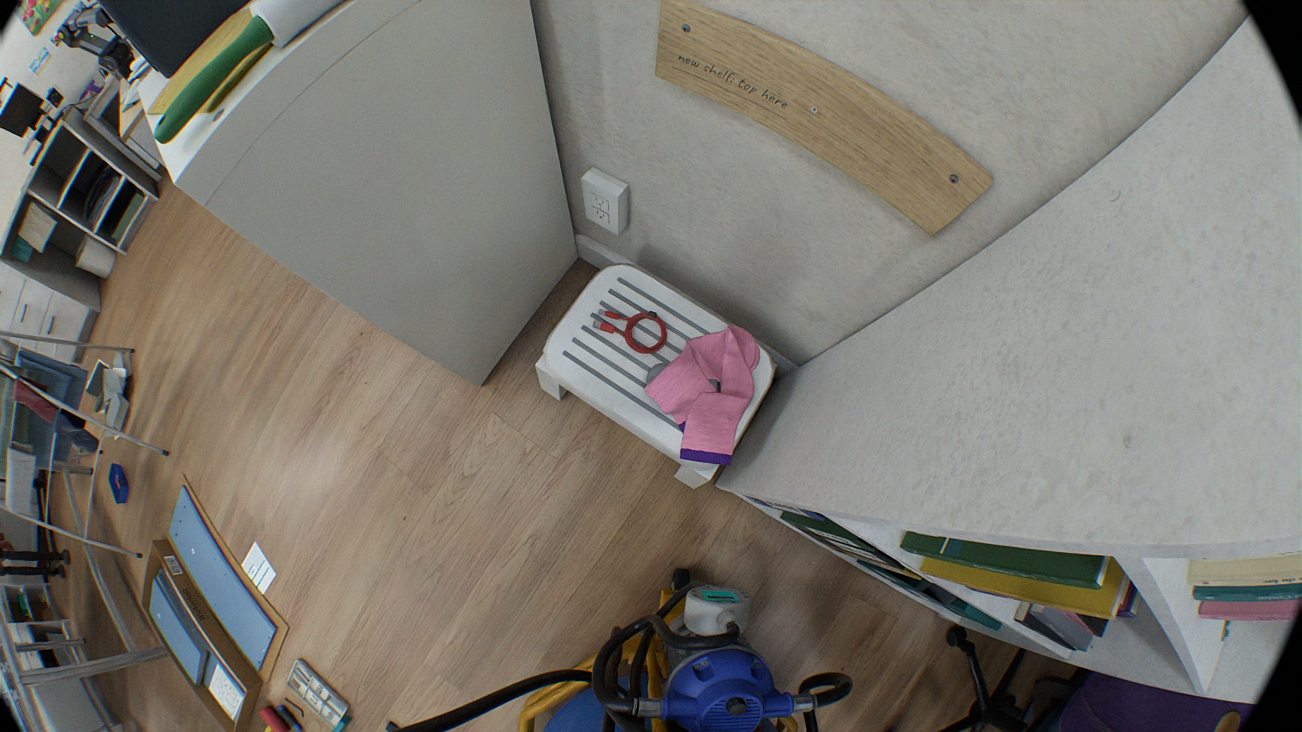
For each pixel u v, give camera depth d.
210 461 0.809
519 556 0.803
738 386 0.651
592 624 0.770
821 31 0.237
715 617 0.436
